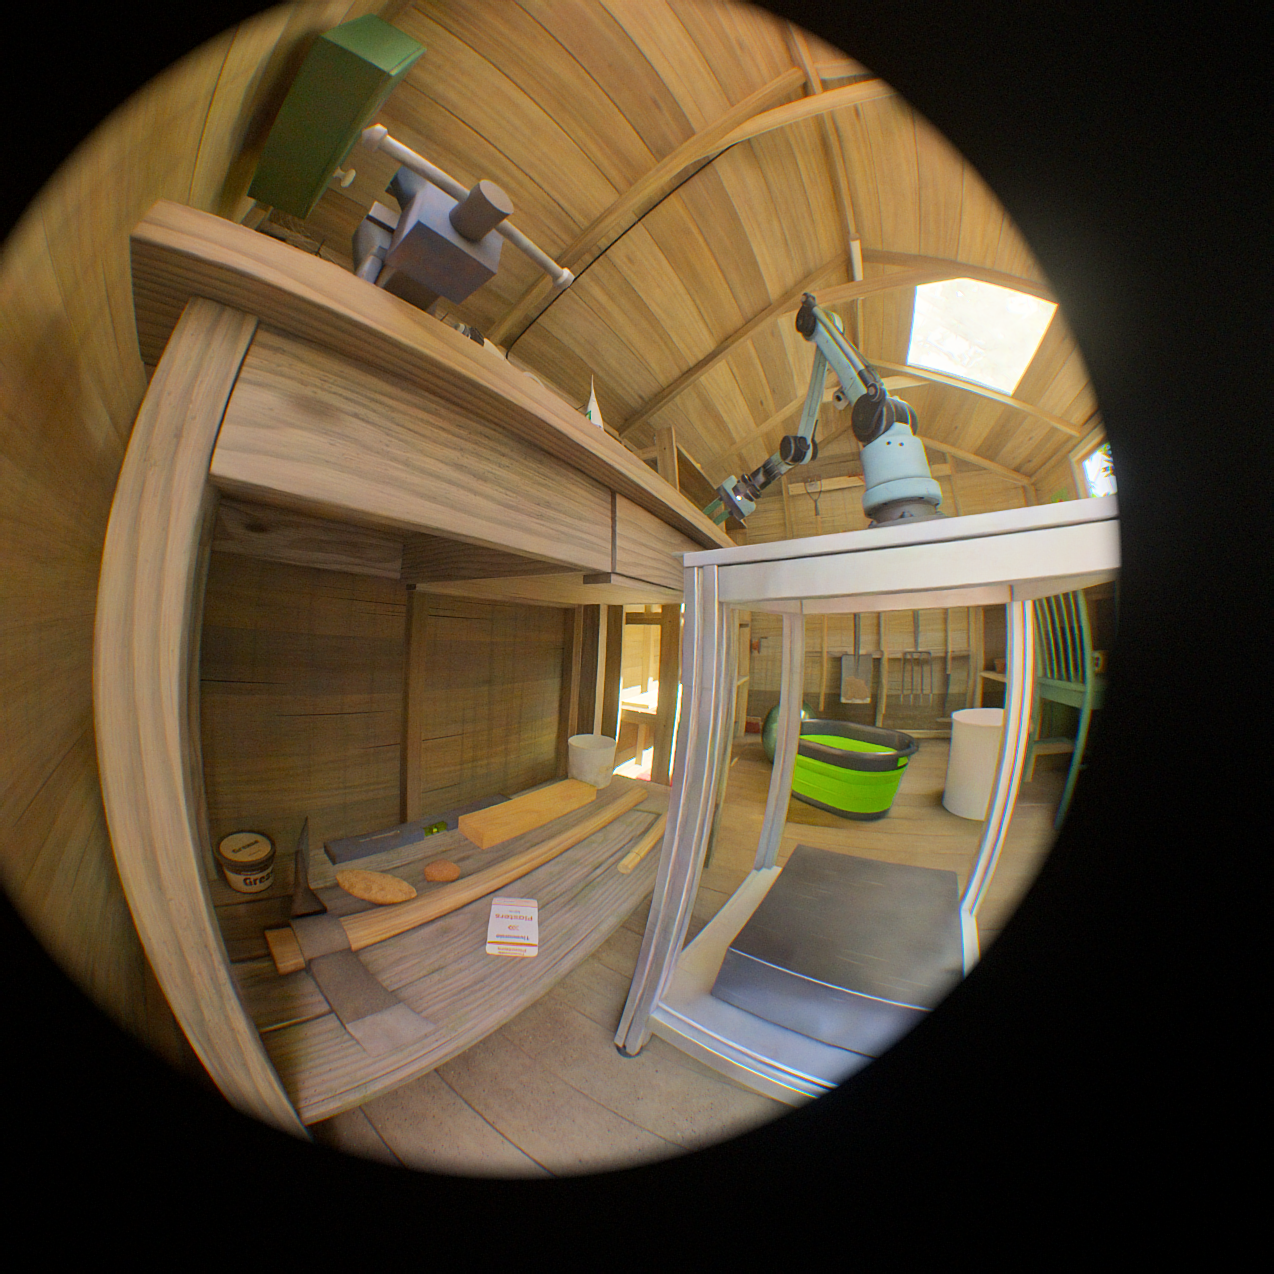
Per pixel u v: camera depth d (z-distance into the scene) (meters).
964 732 0.641
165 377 0.126
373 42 0.163
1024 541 0.120
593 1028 0.322
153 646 0.123
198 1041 0.066
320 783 0.622
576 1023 0.335
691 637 0.368
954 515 1.329
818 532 1.920
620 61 0.359
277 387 0.176
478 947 0.367
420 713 0.767
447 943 0.363
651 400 1.411
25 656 0.147
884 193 0.484
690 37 0.279
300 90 0.180
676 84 0.400
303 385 0.187
